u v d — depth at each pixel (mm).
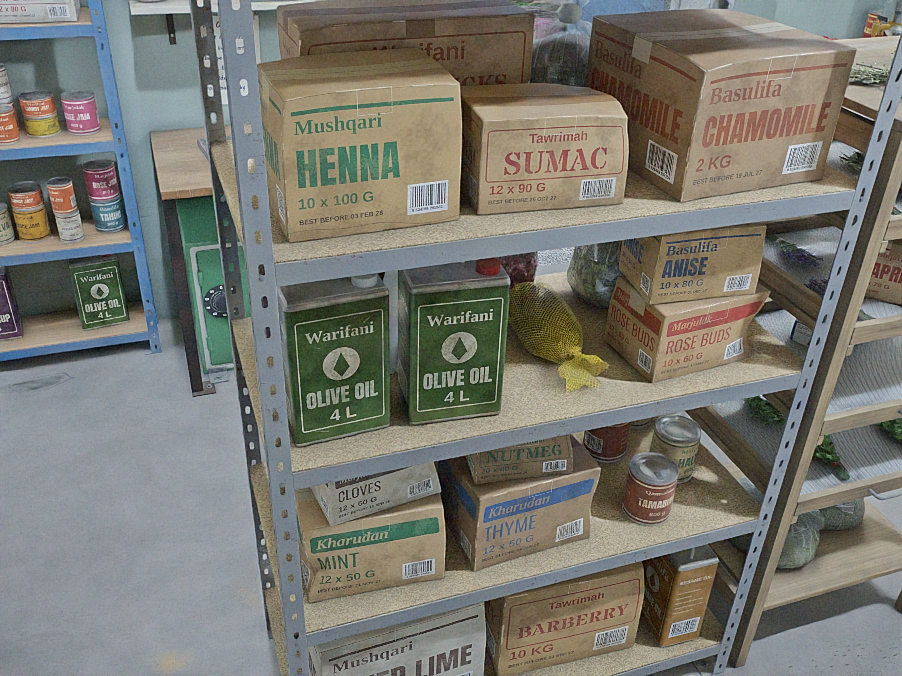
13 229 3066
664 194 1428
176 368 3188
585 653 2024
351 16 1382
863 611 2337
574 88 1415
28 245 2968
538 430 1514
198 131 3093
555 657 1998
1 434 2842
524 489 1656
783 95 1373
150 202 3214
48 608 2260
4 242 2966
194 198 3193
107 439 2837
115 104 2769
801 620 2305
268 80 1180
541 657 1982
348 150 1193
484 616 1815
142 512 2563
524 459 1643
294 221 1220
